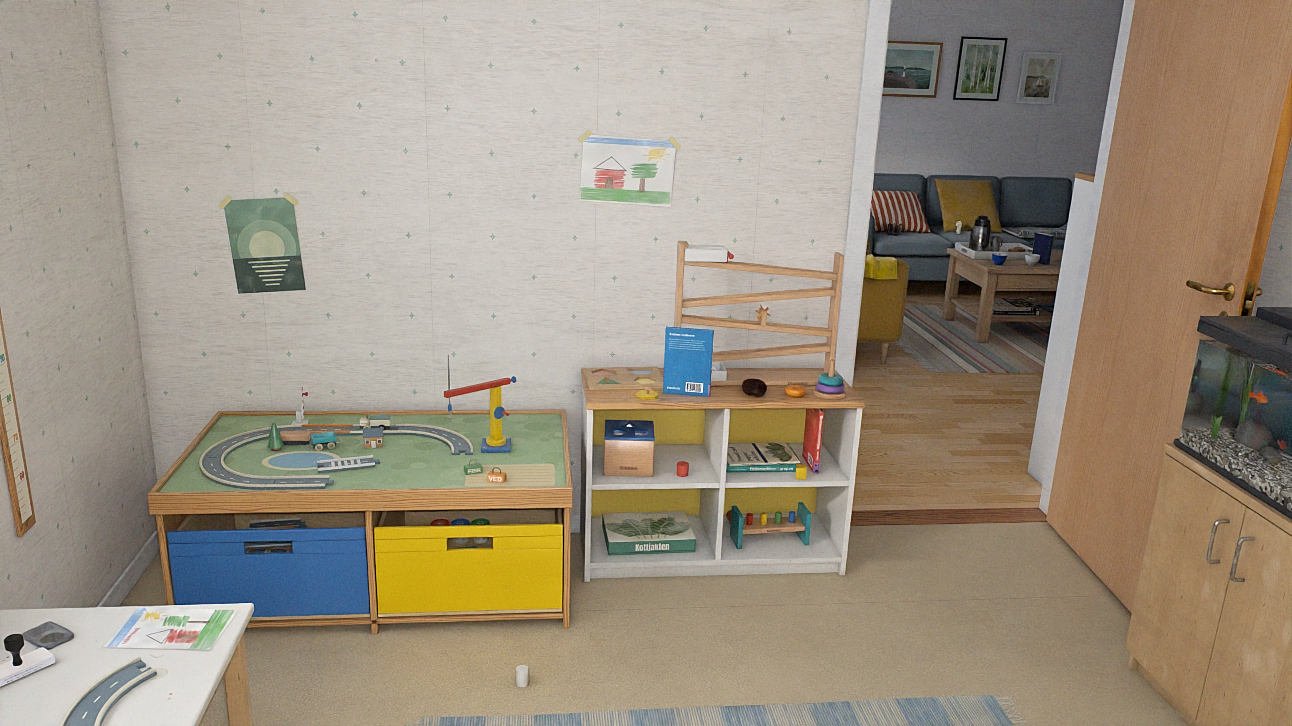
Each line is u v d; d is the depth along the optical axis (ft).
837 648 9.688
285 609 9.453
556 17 10.041
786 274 10.538
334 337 10.774
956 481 13.591
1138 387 10.390
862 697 8.967
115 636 6.608
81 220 9.181
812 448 10.905
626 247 10.836
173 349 10.618
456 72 10.093
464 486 9.324
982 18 24.670
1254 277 8.700
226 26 9.725
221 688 8.754
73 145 9.021
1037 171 26.026
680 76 10.353
